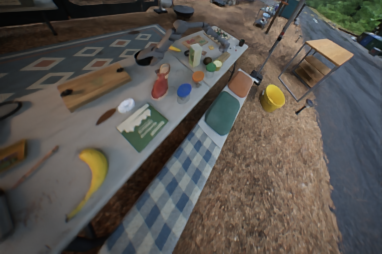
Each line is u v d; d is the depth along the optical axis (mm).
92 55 1324
